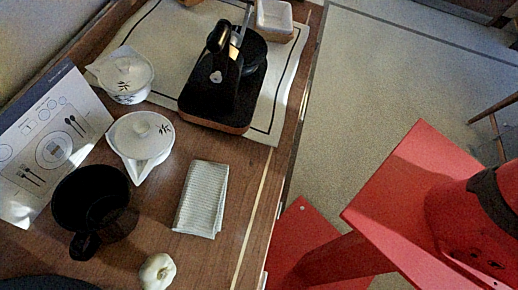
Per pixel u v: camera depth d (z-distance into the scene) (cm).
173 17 69.2
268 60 67.6
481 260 48.2
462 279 48.3
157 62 61.0
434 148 62.5
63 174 44.3
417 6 270.9
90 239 38.3
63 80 40.4
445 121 195.6
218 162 51.6
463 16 272.4
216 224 45.0
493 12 263.3
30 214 40.6
